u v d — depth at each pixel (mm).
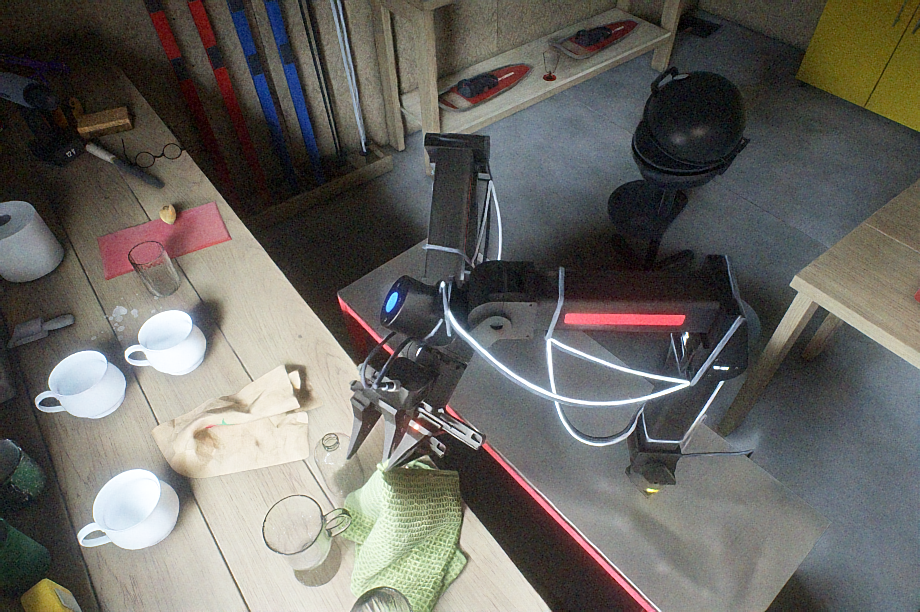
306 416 1011
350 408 1023
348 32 2580
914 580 1660
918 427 1964
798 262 2465
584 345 1129
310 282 2457
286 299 1190
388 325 634
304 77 2580
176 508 877
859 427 1969
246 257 1271
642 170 1809
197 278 1234
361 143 2889
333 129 2830
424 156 3007
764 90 3335
